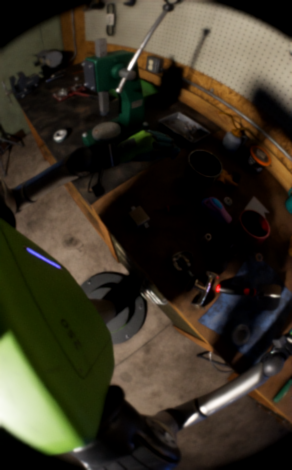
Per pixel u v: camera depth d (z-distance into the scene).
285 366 0.444
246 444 0.833
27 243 0.213
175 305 0.505
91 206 0.580
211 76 0.590
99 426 0.095
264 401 0.651
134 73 0.381
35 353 0.088
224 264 0.497
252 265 0.565
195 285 0.471
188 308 0.504
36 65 1.006
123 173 0.632
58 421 0.066
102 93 0.461
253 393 0.792
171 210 0.576
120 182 0.618
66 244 1.439
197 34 0.433
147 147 0.390
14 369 0.076
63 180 0.423
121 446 0.090
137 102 0.568
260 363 0.330
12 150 1.740
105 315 0.696
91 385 0.122
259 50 0.333
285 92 0.399
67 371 0.103
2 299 0.094
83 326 0.207
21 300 0.110
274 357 0.314
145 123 0.677
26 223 1.456
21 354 0.082
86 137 0.637
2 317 0.088
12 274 0.119
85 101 0.788
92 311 0.306
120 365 1.168
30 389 0.073
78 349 0.147
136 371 1.162
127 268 1.186
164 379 1.154
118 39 0.697
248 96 0.542
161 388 1.122
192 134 0.741
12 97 1.235
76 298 0.265
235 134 0.623
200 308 0.485
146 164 0.655
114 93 0.784
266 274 0.559
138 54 0.333
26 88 0.791
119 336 1.209
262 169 0.677
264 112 0.560
